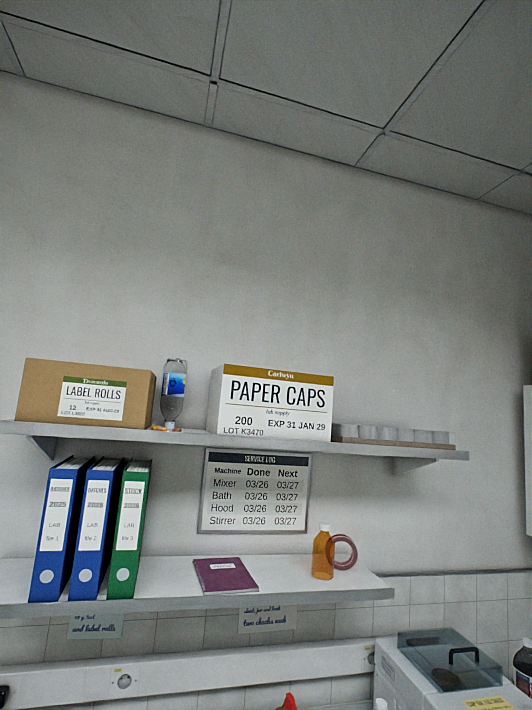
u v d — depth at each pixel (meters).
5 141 1.175
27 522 1.065
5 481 1.063
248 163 1.388
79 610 0.838
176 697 1.101
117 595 0.871
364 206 1.500
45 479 1.089
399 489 1.386
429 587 1.359
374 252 1.486
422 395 1.463
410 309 1.497
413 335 1.486
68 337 1.153
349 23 0.968
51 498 0.859
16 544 1.051
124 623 1.089
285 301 1.359
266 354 1.315
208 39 1.041
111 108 1.277
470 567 1.424
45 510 0.853
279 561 1.178
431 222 1.580
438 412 1.472
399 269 1.507
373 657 1.246
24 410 0.874
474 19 0.932
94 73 1.179
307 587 1.015
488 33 0.964
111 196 1.240
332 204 1.462
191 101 1.256
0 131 1.174
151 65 1.132
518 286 1.664
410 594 1.336
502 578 1.445
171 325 1.240
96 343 1.172
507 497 1.509
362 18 0.953
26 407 0.876
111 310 1.196
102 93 1.254
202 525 1.181
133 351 1.198
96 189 1.230
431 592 1.359
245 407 1.005
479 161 1.421
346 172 1.498
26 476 1.078
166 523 1.161
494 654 1.395
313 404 1.065
